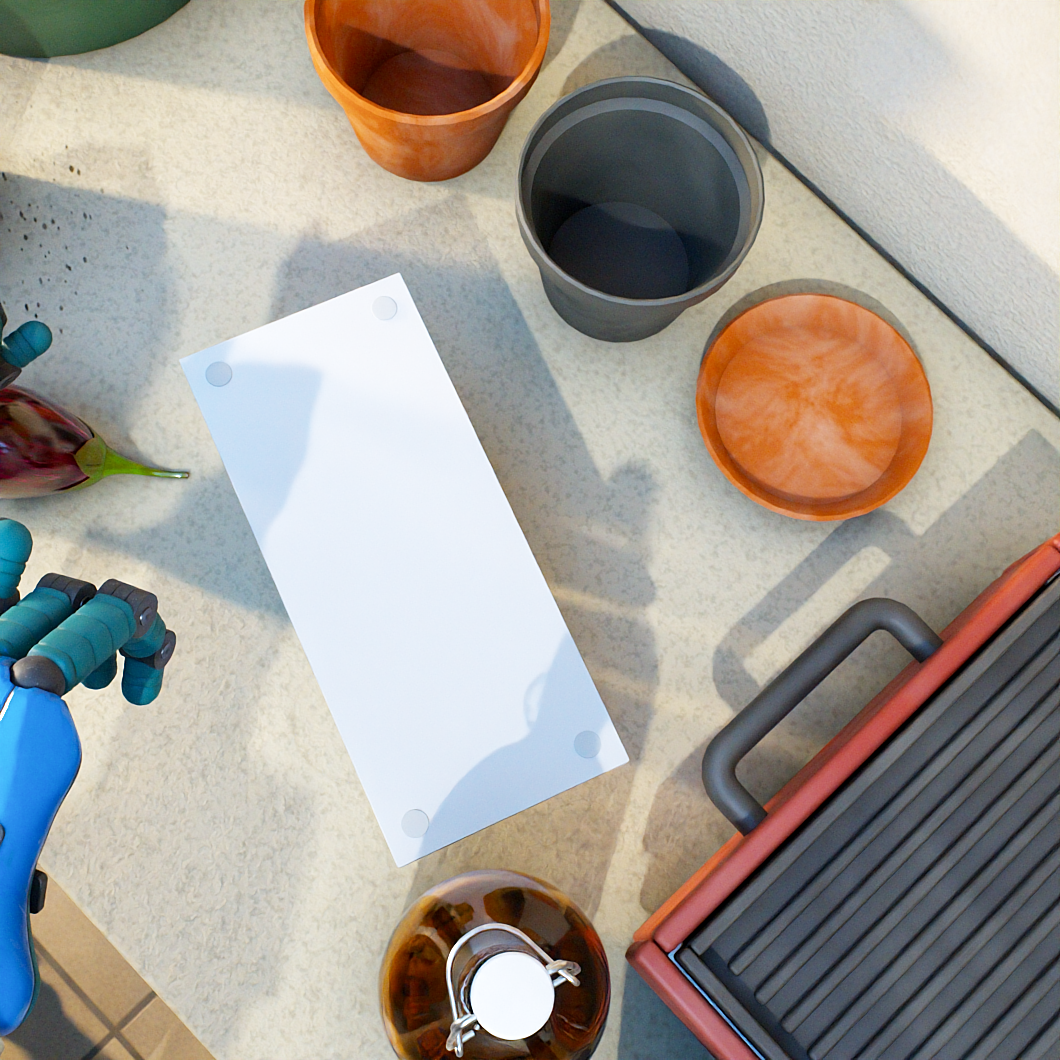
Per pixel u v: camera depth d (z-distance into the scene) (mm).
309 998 771
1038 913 718
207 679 808
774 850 714
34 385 842
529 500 843
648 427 858
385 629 704
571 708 700
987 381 878
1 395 780
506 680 702
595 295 768
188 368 729
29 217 866
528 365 863
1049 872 719
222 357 732
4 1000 480
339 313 741
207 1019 766
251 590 821
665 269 875
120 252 864
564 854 797
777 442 855
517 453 850
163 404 844
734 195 811
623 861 798
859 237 896
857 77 817
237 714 804
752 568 842
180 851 785
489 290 873
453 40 891
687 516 847
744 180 806
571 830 800
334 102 896
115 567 820
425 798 686
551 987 502
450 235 880
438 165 858
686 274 875
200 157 882
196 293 861
